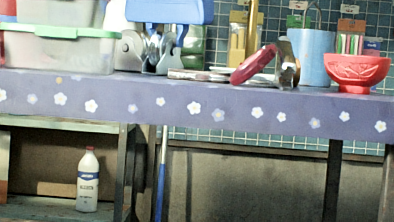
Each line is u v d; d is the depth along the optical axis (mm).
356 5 3029
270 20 3046
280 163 3139
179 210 3170
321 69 1520
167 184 3162
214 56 3066
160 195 2893
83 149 3143
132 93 1171
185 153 3149
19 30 1216
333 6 3033
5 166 2964
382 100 1159
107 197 3156
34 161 3154
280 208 3154
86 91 1175
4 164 2960
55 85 1176
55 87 1176
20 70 1190
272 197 3152
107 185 3152
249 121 1168
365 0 3020
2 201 2975
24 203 3014
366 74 1293
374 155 3087
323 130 1167
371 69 1289
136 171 3162
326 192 1780
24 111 1177
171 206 3169
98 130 2792
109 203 3143
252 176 3147
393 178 1190
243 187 3152
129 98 1172
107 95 1171
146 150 3154
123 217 2913
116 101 1172
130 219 3180
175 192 3164
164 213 3173
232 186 3154
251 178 3148
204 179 3155
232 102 1167
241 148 3103
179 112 1173
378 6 3027
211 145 3106
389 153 1187
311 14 3038
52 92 1176
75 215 2872
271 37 3051
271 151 3100
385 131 1161
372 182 3132
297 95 1166
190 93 1172
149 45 1464
